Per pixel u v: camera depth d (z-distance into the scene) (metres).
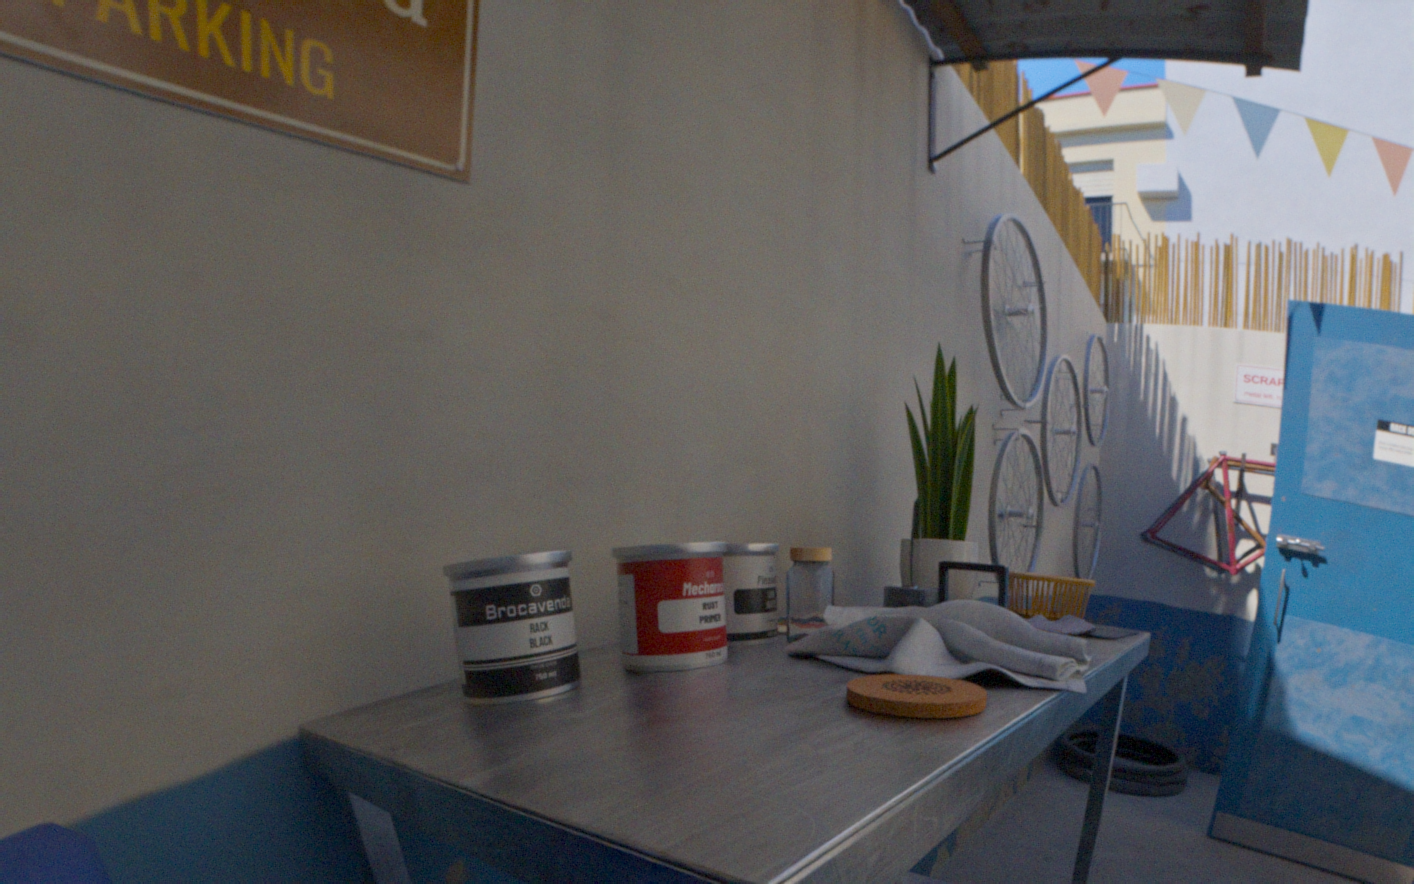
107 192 0.167
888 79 0.721
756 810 0.263
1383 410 1.372
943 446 0.980
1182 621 2.877
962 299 1.214
